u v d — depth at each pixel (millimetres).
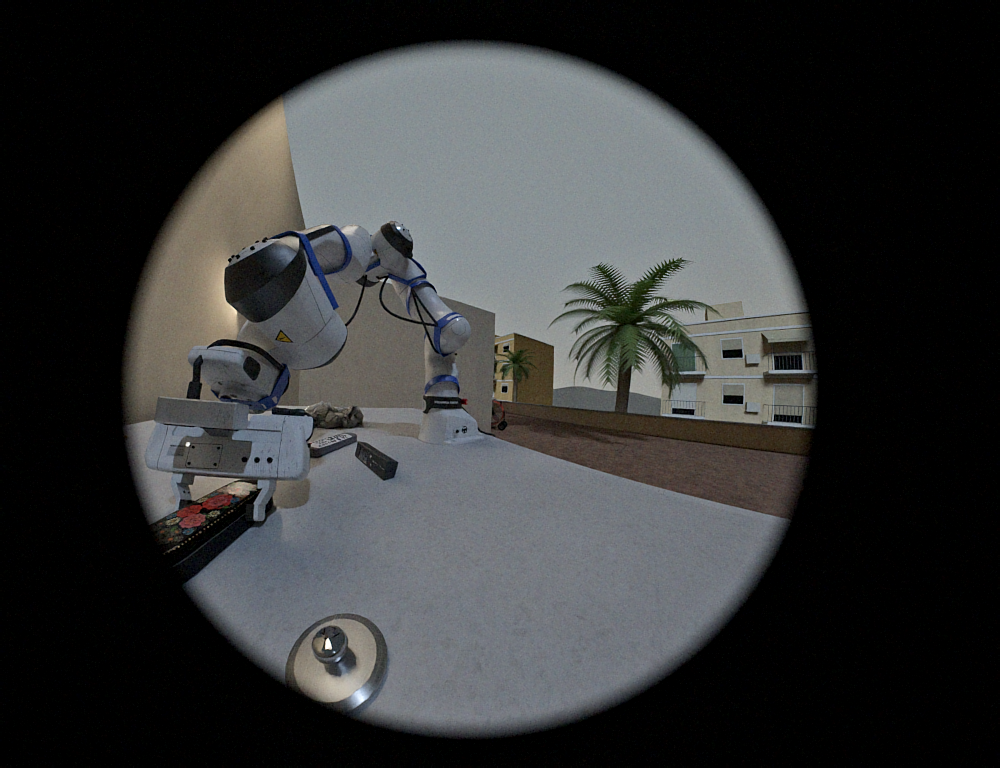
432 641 73
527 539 177
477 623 87
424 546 163
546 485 307
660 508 193
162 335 322
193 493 123
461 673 55
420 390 3411
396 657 60
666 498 213
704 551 102
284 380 212
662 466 2048
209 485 150
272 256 119
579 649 62
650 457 2460
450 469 373
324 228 212
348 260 286
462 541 175
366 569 123
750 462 1526
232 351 124
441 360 623
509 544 171
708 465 1786
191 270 393
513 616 92
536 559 148
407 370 3273
